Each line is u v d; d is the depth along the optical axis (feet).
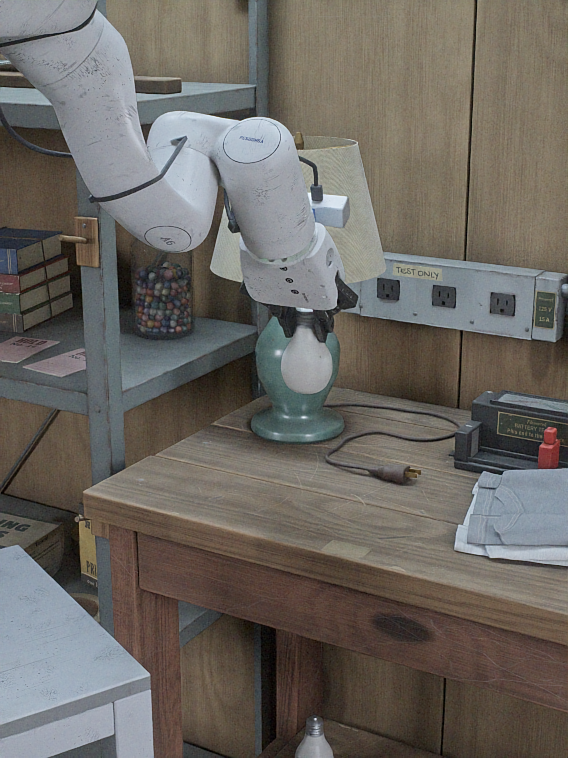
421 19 5.234
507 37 5.063
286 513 4.500
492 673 4.059
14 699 3.215
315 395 5.195
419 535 4.316
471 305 5.334
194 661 6.948
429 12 5.207
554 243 5.199
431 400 5.709
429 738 6.242
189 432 6.512
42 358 5.501
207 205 3.617
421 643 4.174
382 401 5.729
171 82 5.152
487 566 4.082
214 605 4.614
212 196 3.655
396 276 5.484
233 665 6.802
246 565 4.480
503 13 5.045
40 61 3.228
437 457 5.040
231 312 6.161
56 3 2.922
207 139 3.672
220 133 3.674
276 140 3.592
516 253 5.299
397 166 5.478
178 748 5.267
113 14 6.042
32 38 3.098
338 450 5.130
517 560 4.124
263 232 3.793
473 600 3.929
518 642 3.976
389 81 5.387
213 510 4.527
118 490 4.708
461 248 5.426
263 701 6.592
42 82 3.301
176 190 3.560
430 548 4.215
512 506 4.491
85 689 3.263
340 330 5.861
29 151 6.559
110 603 5.250
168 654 5.076
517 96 5.109
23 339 5.781
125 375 5.256
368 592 4.135
